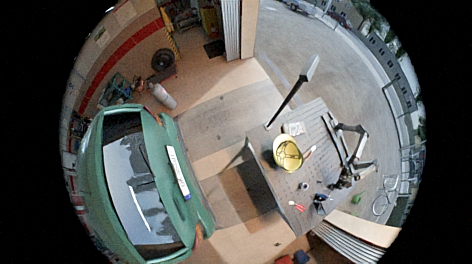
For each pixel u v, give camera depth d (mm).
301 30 2763
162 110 1851
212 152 1698
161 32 1241
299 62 2204
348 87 2145
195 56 2188
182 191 804
